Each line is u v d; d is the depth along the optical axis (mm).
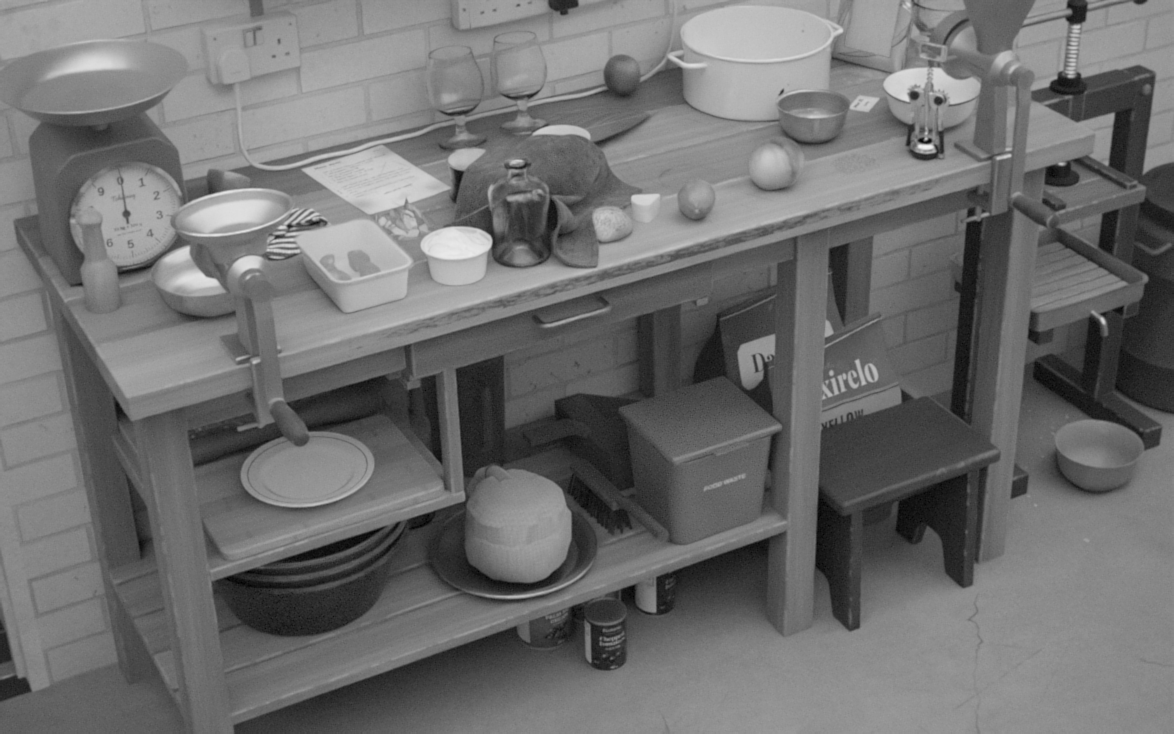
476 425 3336
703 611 3455
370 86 3103
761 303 3569
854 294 3731
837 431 3425
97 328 2609
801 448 3192
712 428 3156
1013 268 3244
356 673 2949
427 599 3099
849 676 3291
